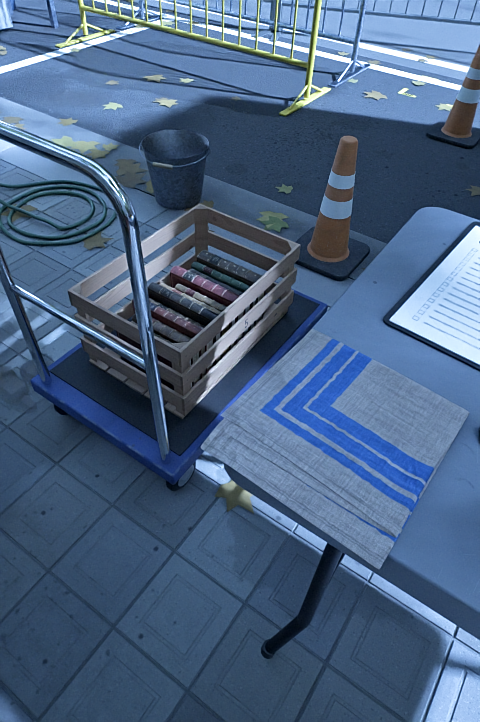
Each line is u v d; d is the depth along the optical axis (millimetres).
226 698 993
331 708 989
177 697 991
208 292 1344
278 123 2892
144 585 1133
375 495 477
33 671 1012
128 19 3496
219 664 1033
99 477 1314
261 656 1046
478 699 1009
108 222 2102
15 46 3644
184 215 1426
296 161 2577
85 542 1195
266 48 3836
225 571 1161
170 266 1941
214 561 1176
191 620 1087
